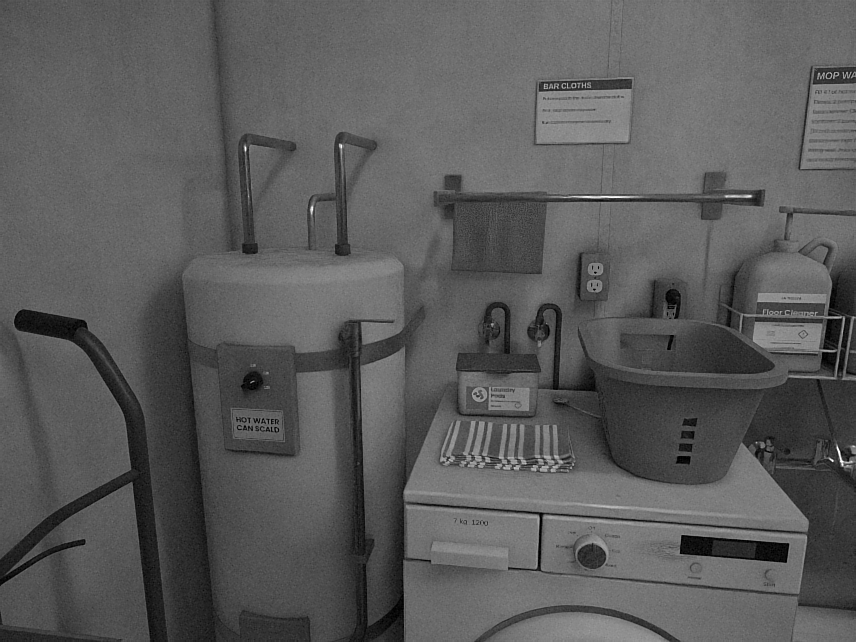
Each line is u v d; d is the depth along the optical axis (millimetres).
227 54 1462
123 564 1172
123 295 1148
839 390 1409
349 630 1239
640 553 931
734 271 1390
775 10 1266
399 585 1343
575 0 1320
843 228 1336
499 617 999
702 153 1347
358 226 1504
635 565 937
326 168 1485
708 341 1229
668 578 933
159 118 1243
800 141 1312
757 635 935
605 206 1401
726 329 1187
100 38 1065
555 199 1142
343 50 1419
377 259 1186
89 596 1081
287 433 1098
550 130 1382
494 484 993
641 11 1305
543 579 971
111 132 1101
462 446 1111
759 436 1461
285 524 1154
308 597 1192
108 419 1117
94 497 808
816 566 1509
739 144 1332
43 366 961
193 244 1384
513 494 960
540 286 1467
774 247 1295
